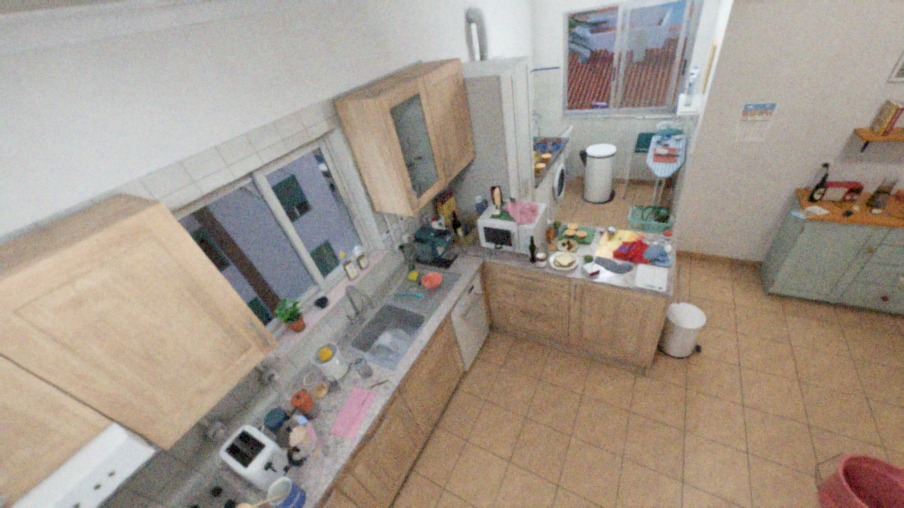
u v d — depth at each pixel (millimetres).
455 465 2303
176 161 1318
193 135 1351
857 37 2067
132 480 1366
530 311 2708
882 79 2122
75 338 924
